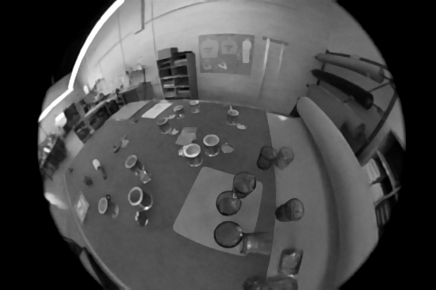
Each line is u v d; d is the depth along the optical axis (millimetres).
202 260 221
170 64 1787
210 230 301
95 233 149
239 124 729
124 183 388
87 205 219
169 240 259
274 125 744
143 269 142
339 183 245
